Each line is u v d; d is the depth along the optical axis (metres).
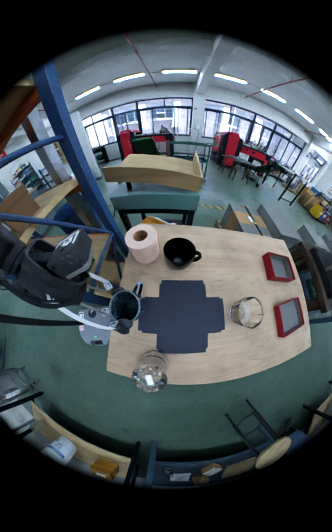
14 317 0.169
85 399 0.359
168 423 0.303
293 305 0.262
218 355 0.228
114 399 0.419
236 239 0.435
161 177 0.409
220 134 2.194
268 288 0.316
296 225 1.455
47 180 2.130
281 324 0.223
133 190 0.525
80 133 1.220
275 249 0.406
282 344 0.201
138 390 0.494
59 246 0.089
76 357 0.586
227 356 0.223
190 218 0.628
